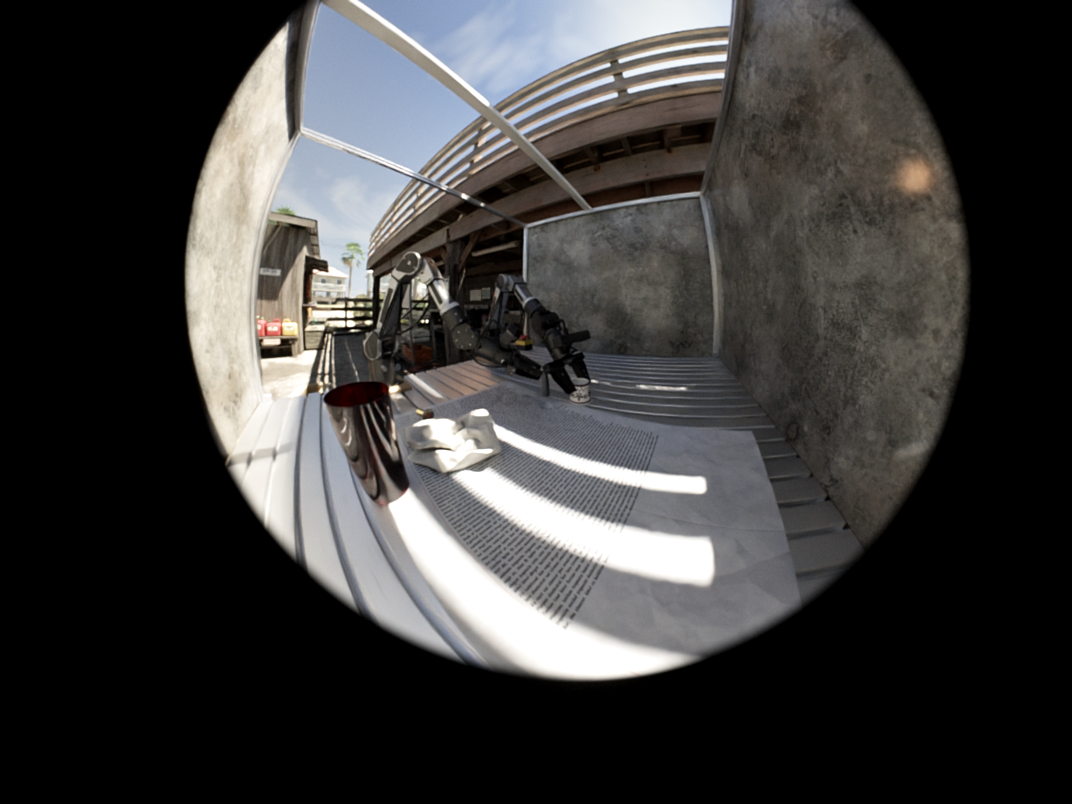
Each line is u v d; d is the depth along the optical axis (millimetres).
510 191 2020
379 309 4827
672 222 838
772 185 246
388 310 382
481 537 101
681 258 814
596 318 974
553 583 62
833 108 66
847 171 83
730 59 183
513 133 466
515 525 126
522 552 93
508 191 2015
